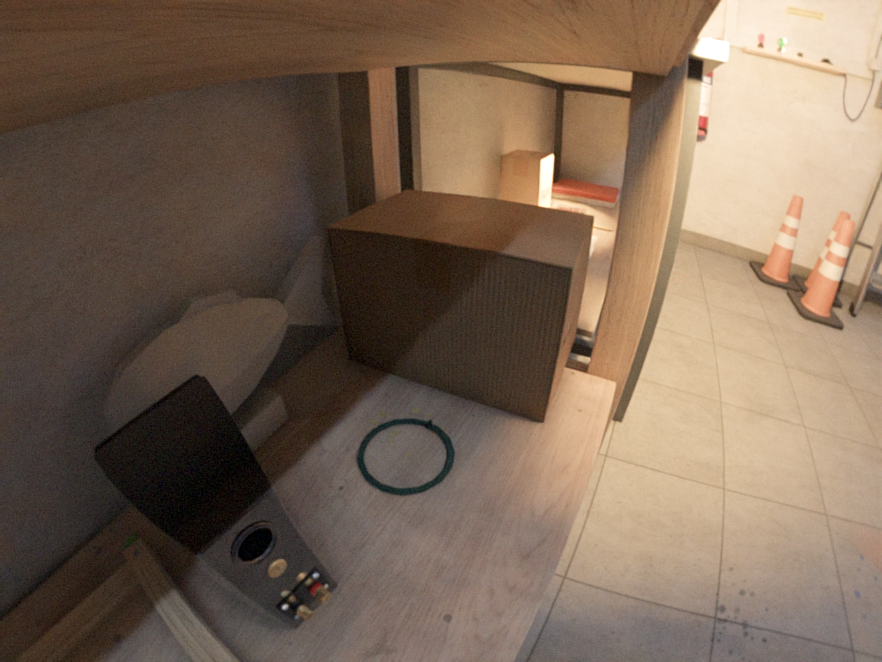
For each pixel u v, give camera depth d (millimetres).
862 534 445
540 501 425
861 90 922
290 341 703
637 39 186
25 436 277
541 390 505
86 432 356
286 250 637
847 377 854
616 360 578
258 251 582
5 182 216
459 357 541
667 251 600
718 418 803
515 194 1256
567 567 555
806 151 1221
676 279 1452
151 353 354
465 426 534
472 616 310
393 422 536
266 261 603
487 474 464
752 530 535
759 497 593
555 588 524
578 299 543
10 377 257
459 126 1043
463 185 1168
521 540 383
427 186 987
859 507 495
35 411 288
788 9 936
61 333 312
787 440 701
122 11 76
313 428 531
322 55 299
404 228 506
